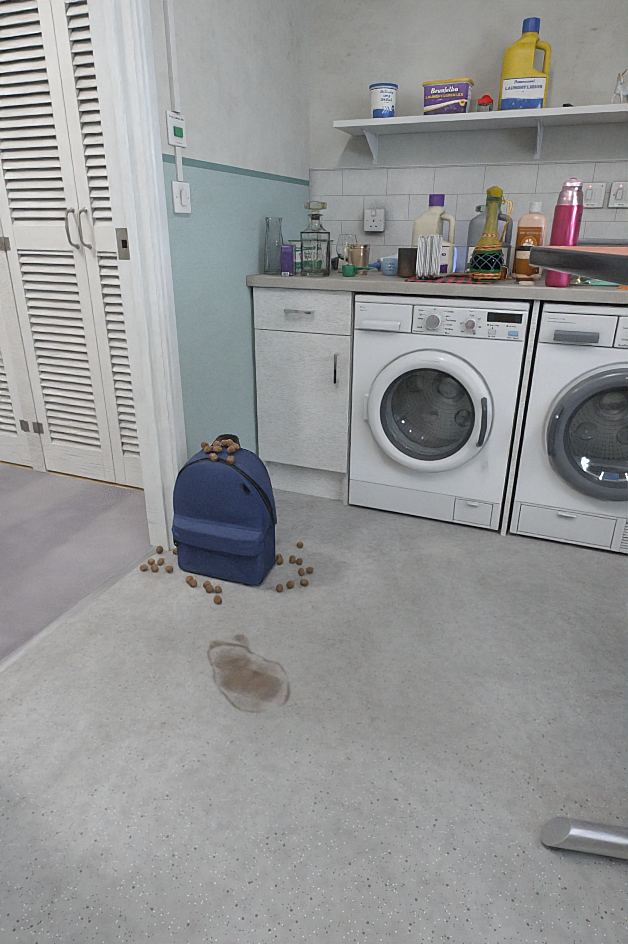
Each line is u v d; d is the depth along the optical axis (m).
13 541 2.142
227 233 2.051
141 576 1.934
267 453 2.477
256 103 2.099
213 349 2.079
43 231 2.272
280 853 1.081
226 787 1.208
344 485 2.414
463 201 2.390
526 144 2.249
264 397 2.387
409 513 2.326
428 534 2.215
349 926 0.969
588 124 2.154
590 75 2.102
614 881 1.039
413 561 2.034
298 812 1.157
